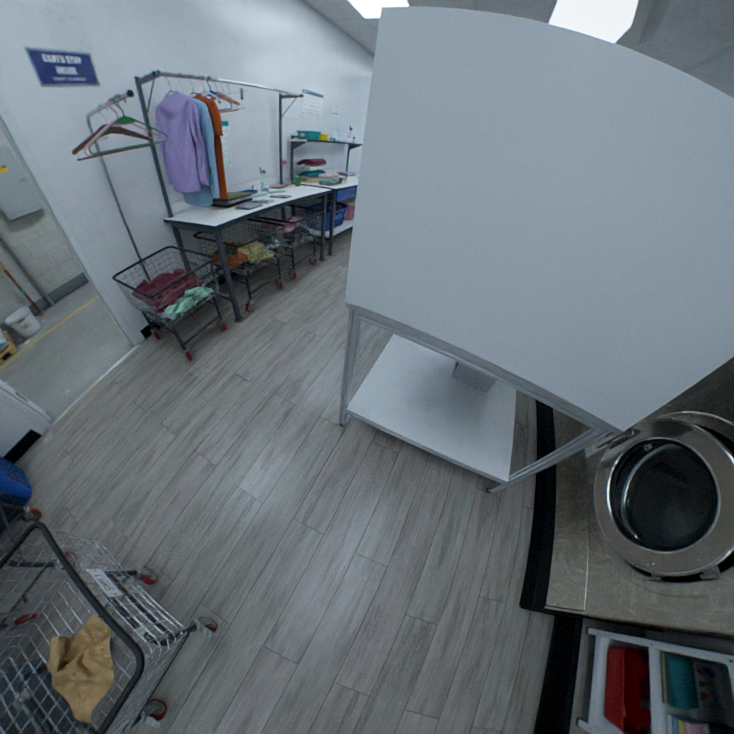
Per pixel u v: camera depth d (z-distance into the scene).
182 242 1.569
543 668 0.661
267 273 2.483
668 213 0.238
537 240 0.413
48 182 0.611
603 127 0.216
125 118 0.562
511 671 0.669
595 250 0.360
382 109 0.350
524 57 0.198
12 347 1.265
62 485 0.868
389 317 0.746
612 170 0.252
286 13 0.989
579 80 0.187
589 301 0.432
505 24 0.172
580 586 0.655
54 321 1.647
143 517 0.927
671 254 0.273
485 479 1.357
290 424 1.436
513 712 0.540
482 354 0.683
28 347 1.381
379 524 1.143
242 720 0.473
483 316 0.601
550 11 0.660
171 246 1.466
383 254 0.605
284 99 1.607
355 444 1.416
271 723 0.487
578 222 0.345
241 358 1.698
